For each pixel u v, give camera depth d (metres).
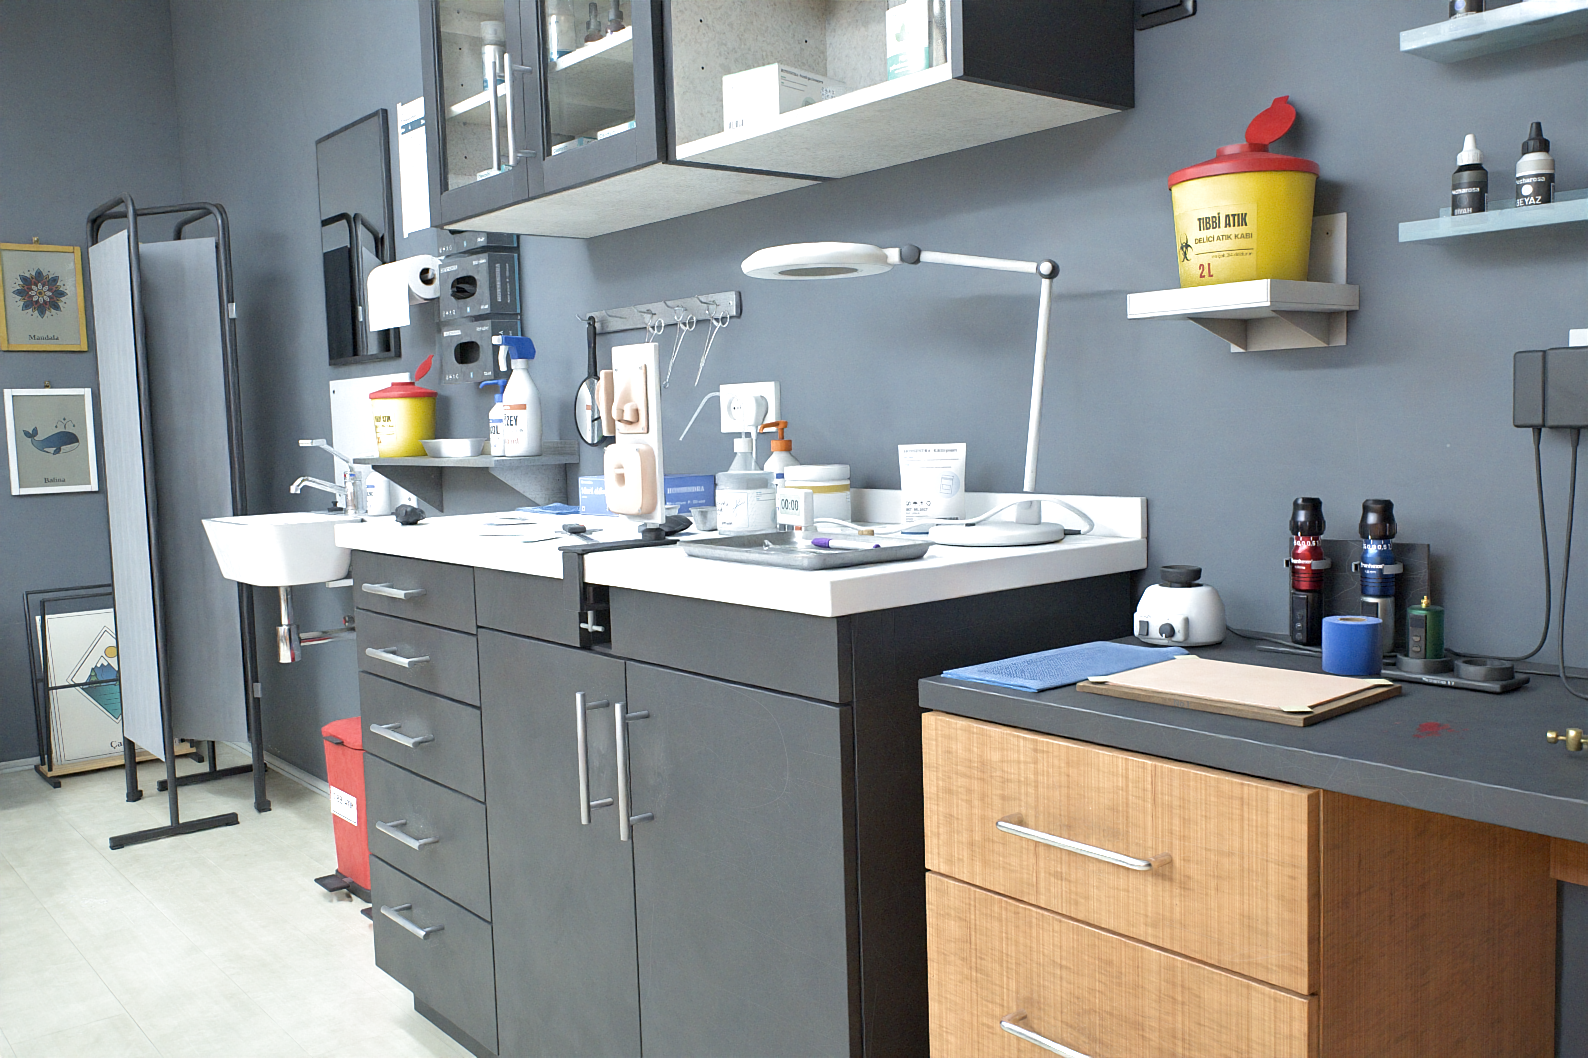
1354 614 1.424
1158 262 1.630
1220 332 1.510
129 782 3.966
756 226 2.223
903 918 1.448
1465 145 1.296
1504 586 1.347
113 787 4.147
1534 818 0.896
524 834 1.943
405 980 2.330
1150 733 1.129
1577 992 1.323
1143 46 1.623
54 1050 2.371
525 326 2.850
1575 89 1.263
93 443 4.478
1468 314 1.354
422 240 3.204
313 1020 2.459
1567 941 1.327
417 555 2.105
